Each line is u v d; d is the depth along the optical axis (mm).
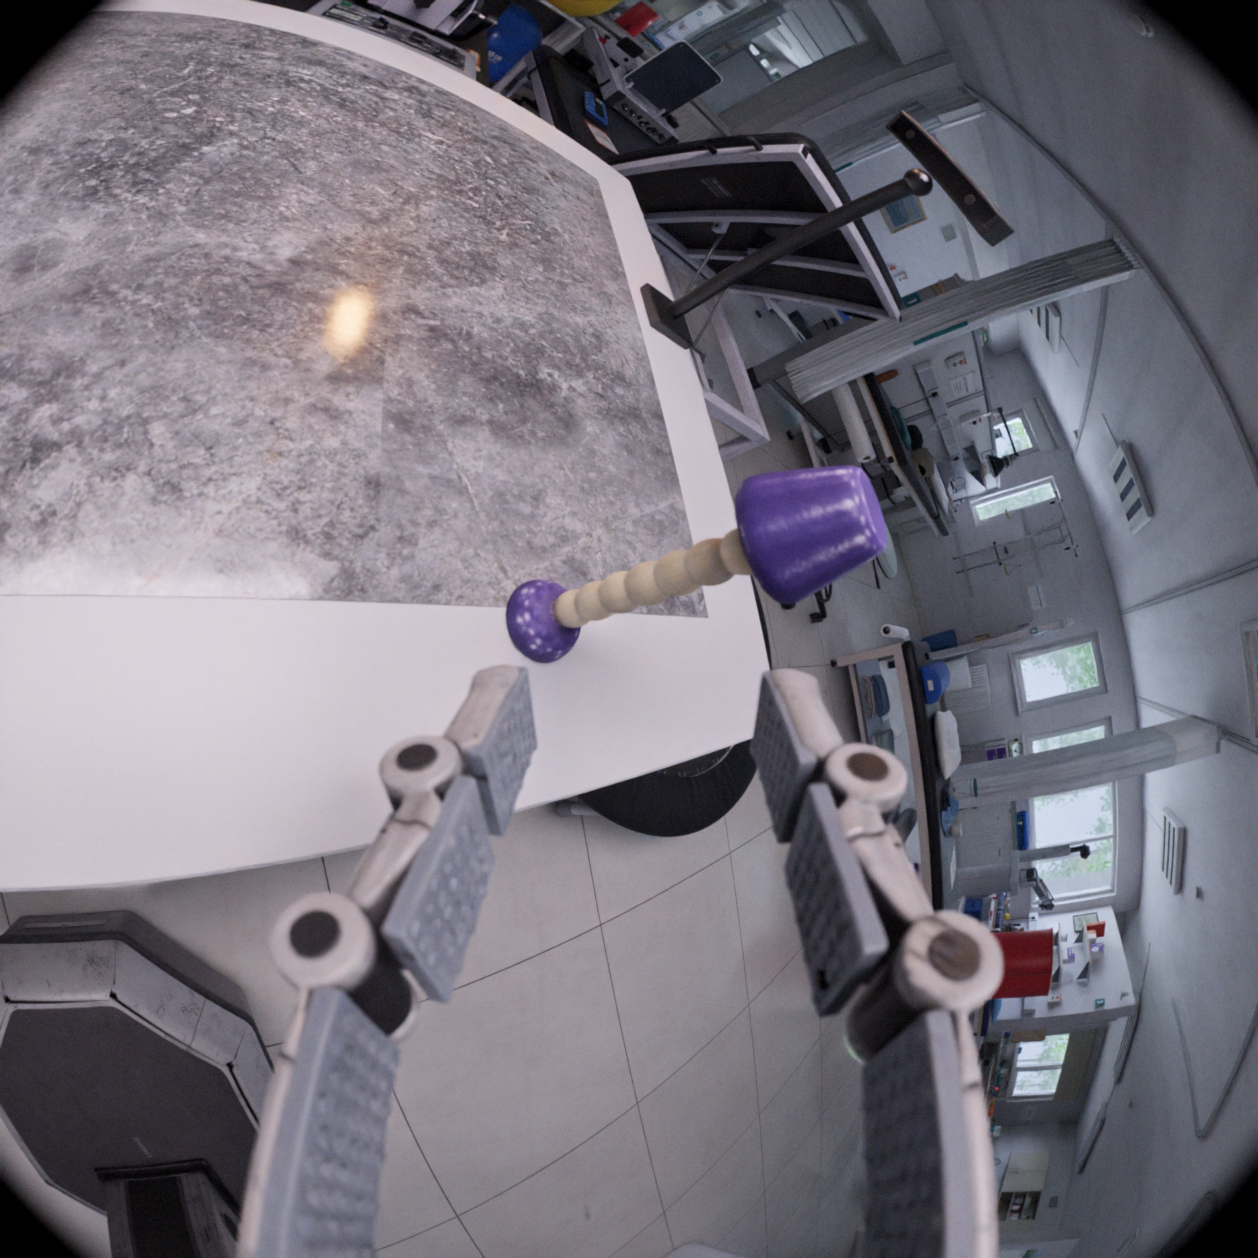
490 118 327
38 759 80
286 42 141
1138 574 2924
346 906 58
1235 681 1384
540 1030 894
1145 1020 2066
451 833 75
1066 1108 3287
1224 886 1299
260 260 159
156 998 302
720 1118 1204
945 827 2222
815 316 4398
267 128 150
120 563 113
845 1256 1720
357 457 194
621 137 1195
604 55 1199
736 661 392
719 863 1493
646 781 990
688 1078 1158
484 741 95
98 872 87
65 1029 177
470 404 248
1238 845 1217
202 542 139
